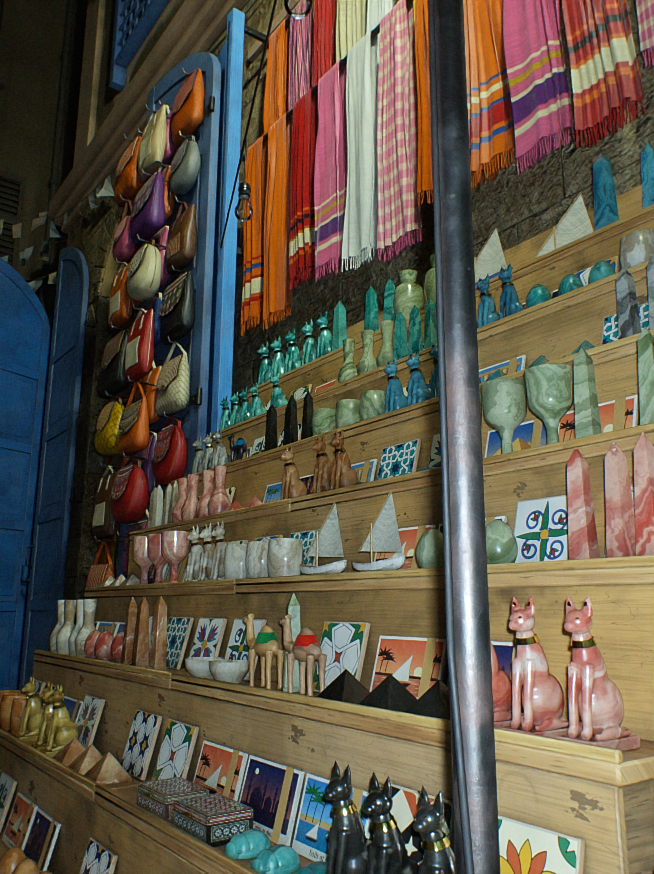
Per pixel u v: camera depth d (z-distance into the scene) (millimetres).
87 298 5489
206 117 3405
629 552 917
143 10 5511
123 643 1820
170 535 1973
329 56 2998
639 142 1891
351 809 840
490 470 1237
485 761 527
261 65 2080
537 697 819
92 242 5852
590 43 1792
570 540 973
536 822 754
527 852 740
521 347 1582
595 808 704
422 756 895
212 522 2033
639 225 1548
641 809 717
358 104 2582
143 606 1730
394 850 775
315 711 1079
